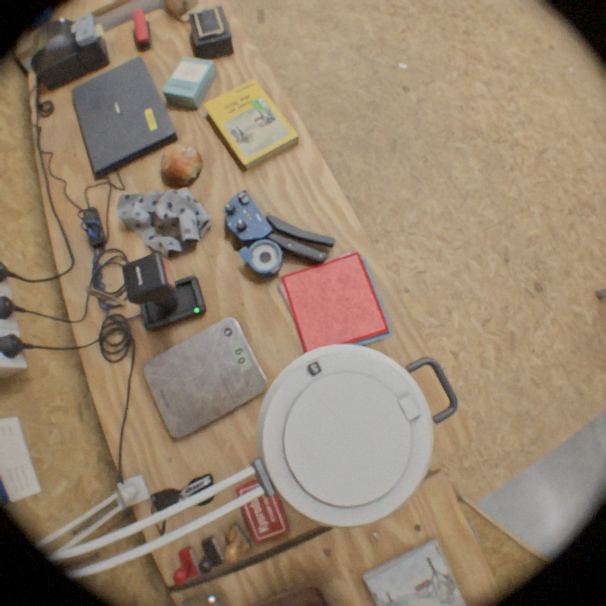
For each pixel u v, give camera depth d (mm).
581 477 1270
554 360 1408
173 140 796
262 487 312
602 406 1347
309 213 750
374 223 1584
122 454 625
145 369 650
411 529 585
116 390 657
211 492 300
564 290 1490
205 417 626
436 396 648
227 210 693
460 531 581
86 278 718
